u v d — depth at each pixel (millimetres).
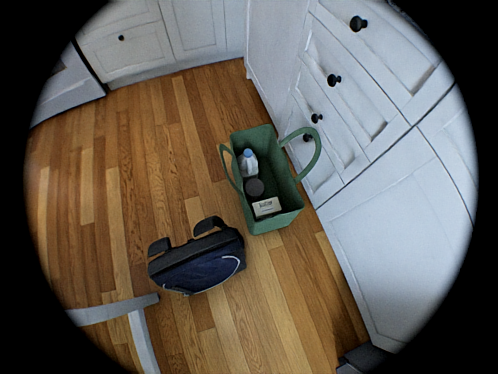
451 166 296
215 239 589
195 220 995
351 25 371
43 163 1102
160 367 724
